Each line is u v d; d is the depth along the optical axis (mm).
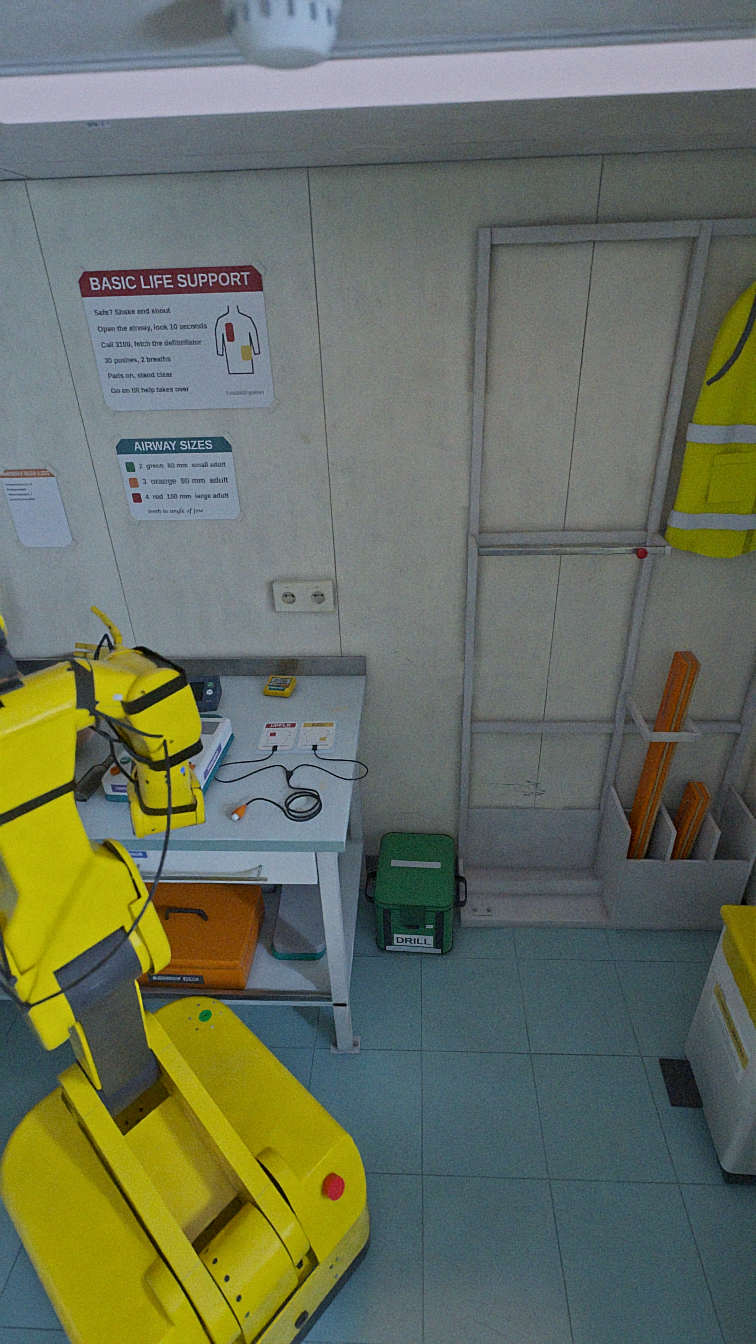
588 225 1405
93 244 1482
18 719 901
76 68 745
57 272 1512
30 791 929
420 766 2161
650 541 1731
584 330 1527
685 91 918
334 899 1535
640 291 1482
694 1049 1687
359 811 2162
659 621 1874
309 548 1811
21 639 1990
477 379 1558
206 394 1625
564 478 1690
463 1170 1578
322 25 574
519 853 2310
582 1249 1442
